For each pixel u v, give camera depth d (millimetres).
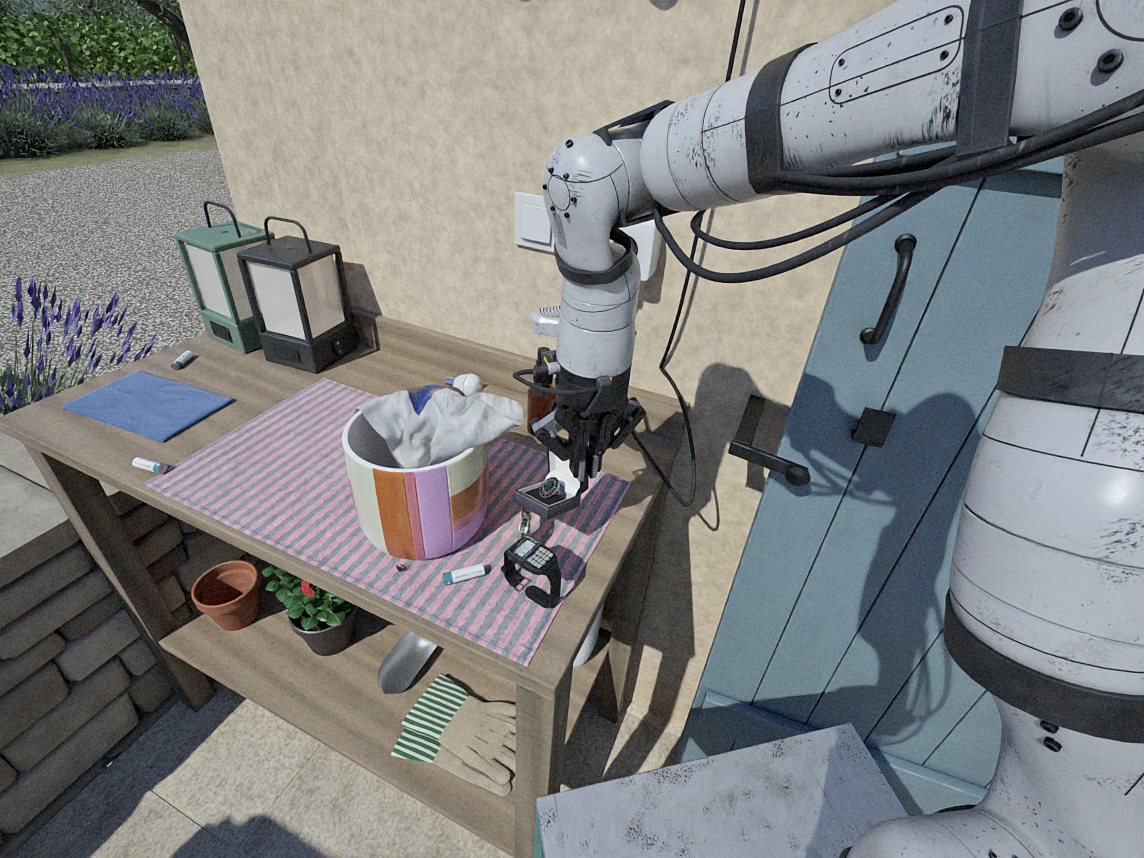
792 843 560
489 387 1043
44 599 1020
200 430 880
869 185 241
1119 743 227
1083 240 247
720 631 1006
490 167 864
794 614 925
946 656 866
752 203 736
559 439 617
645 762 1310
